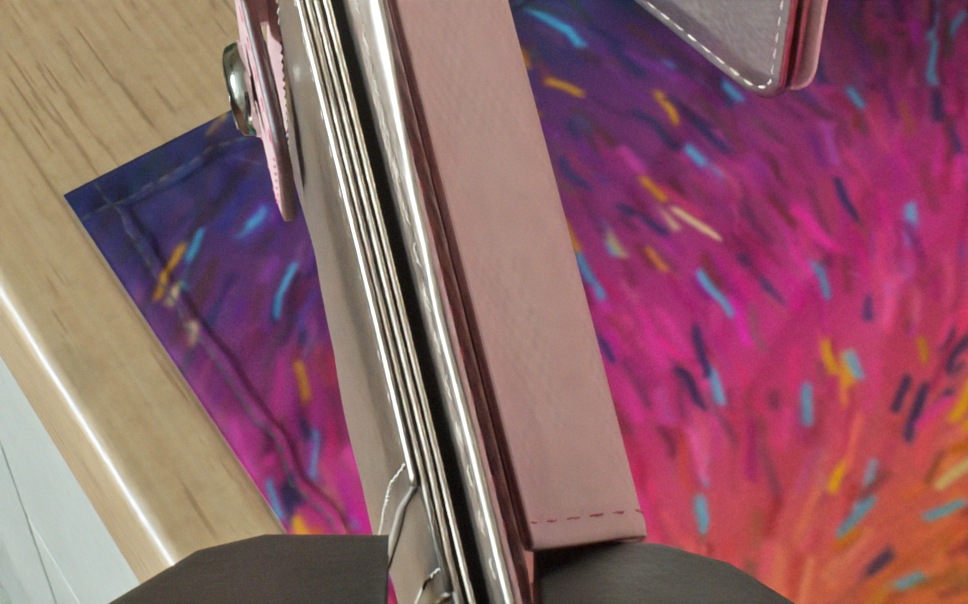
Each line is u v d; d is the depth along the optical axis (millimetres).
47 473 682
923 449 352
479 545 181
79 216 391
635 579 189
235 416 365
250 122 233
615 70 400
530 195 207
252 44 223
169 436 365
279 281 380
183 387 370
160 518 357
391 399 185
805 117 391
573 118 395
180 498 358
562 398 200
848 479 350
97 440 366
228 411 366
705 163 387
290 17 203
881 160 385
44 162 399
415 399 184
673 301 372
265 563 193
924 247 374
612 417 205
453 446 183
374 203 189
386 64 187
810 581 341
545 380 199
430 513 182
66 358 375
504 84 210
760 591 187
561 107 396
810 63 378
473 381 185
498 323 197
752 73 383
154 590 186
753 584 188
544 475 194
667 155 389
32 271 386
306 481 357
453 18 208
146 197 392
